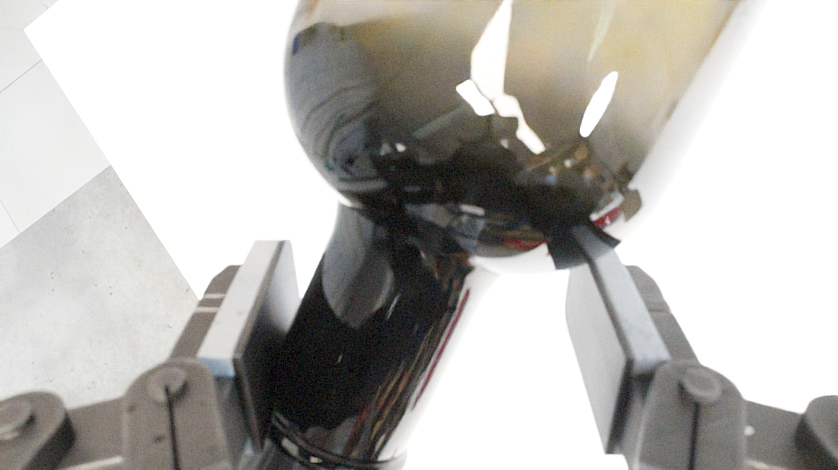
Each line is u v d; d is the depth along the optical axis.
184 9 0.426
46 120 1.244
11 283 1.230
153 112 0.424
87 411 0.086
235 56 0.418
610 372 0.097
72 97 0.434
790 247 0.360
